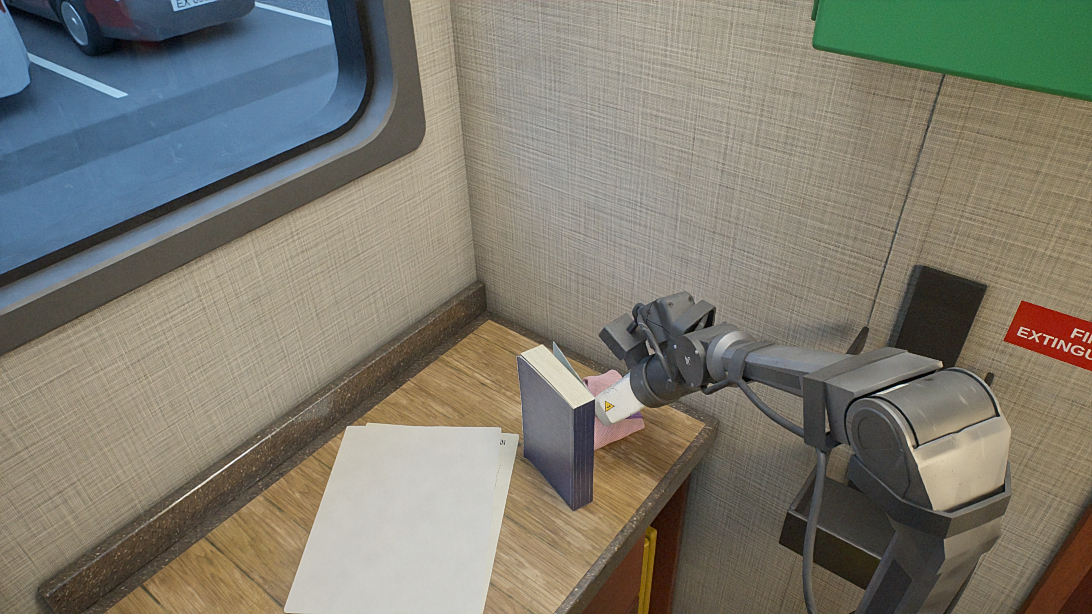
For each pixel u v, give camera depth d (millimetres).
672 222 910
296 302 930
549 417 866
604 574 859
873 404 499
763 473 1031
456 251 1150
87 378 747
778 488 1028
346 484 948
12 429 705
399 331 1110
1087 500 758
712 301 933
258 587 835
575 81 894
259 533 893
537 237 1076
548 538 879
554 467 910
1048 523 799
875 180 728
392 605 813
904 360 552
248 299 870
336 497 932
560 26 867
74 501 784
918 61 551
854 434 523
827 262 806
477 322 1212
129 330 764
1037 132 623
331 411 1022
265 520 908
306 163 872
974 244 701
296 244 897
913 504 489
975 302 719
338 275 970
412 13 913
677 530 1187
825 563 848
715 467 1087
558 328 1151
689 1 755
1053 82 506
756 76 750
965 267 717
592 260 1029
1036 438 759
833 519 896
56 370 719
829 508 908
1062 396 721
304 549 874
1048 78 507
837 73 700
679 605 1334
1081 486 755
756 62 743
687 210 887
